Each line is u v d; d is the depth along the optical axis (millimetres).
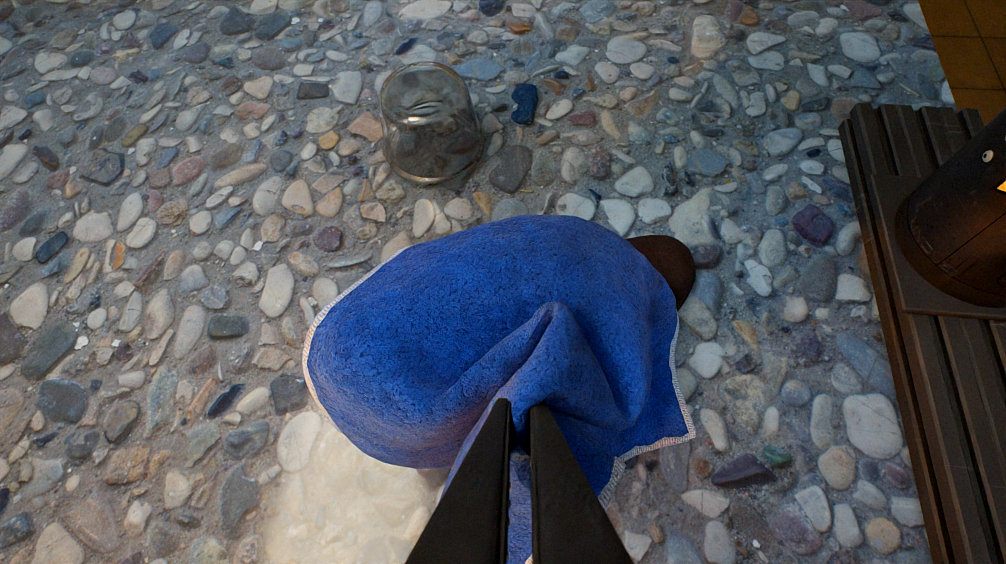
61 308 383
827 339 350
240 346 364
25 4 546
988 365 308
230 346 364
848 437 322
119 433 340
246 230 407
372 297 231
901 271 331
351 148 441
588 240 263
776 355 347
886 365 341
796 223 392
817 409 330
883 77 454
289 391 348
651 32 490
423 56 488
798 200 401
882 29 481
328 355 215
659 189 410
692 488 312
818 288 367
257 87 478
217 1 536
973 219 284
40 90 487
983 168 274
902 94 445
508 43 491
